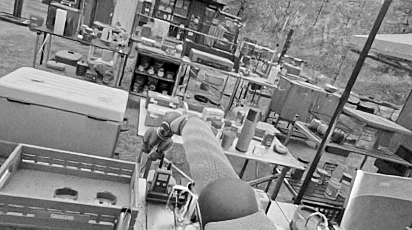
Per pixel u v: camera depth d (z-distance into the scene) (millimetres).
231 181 532
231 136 1725
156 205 1096
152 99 1966
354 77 1518
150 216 1029
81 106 1593
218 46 14570
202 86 5382
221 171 619
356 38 8758
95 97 1699
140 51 3828
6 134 1573
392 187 1692
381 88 19277
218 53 4484
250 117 1724
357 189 1540
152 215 1037
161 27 4685
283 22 24354
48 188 985
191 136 800
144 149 1138
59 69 3806
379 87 18395
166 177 1106
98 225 870
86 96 1675
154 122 1724
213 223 488
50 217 827
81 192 1017
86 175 1097
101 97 1734
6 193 784
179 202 1132
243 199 509
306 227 924
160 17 13659
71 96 1606
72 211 846
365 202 1657
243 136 1754
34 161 1041
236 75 4145
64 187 976
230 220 487
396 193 1719
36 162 1043
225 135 1732
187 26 14230
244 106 4520
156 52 3866
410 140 2143
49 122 1591
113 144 1700
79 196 995
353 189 1487
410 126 2164
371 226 1723
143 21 16810
